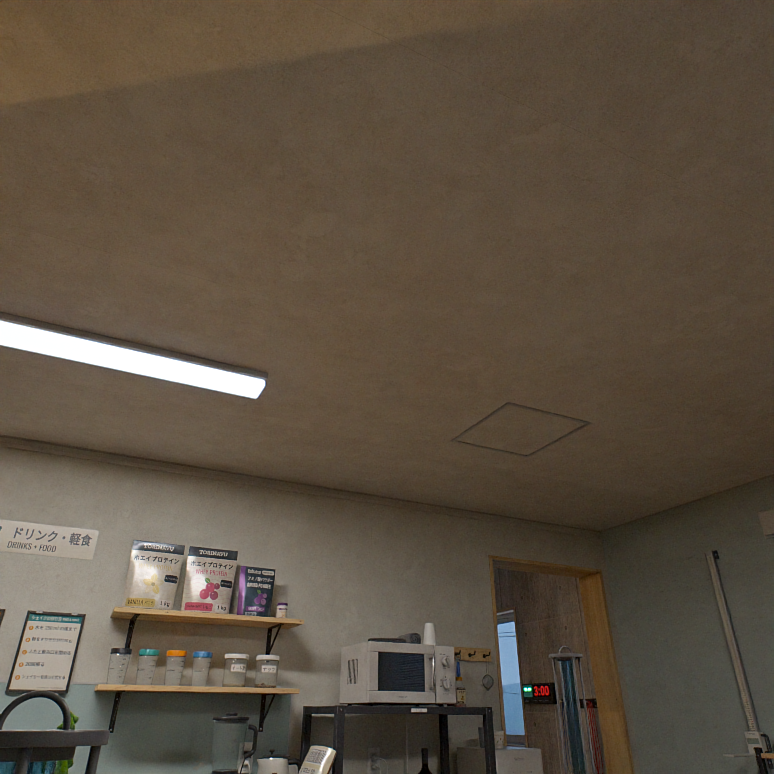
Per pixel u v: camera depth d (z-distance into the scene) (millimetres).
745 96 1285
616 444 2941
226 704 2810
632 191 1520
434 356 2226
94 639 2691
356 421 2725
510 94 1284
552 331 2077
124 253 1736
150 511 3033
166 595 2762
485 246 1702
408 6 1126
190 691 2569
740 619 3285
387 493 3613
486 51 1201
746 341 2126
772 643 3109
